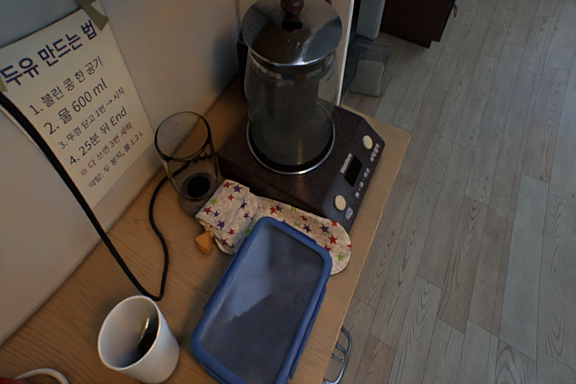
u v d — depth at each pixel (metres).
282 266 0.472
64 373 0.477
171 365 0.457
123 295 0.528
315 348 0.491
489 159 1.747
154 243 0.572
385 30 2.275
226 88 0.767
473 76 2.067
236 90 0.764
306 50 0.435
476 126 1.862
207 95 0.712
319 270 0.470
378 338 1.302
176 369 0.476
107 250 0.566
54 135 0.445
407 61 2.139
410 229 1.540
